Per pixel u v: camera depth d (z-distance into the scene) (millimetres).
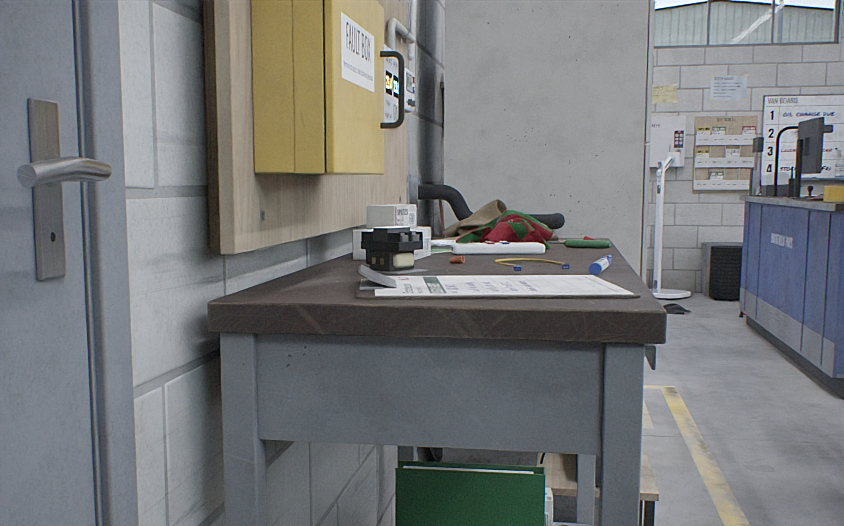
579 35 2625
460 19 2677
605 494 1019
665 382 4822
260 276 1352
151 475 1000
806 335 4904
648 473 2508
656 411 4220
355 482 2019
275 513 1450
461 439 1050
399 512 1632
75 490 875
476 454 2834
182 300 1075
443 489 1614
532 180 2699
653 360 1038
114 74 898
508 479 1594
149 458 994
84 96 870
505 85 2678
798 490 3143
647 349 1038
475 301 1051
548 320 995
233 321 1058
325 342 1063
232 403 1082
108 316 903
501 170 2711
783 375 4983
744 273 6613
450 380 1043
